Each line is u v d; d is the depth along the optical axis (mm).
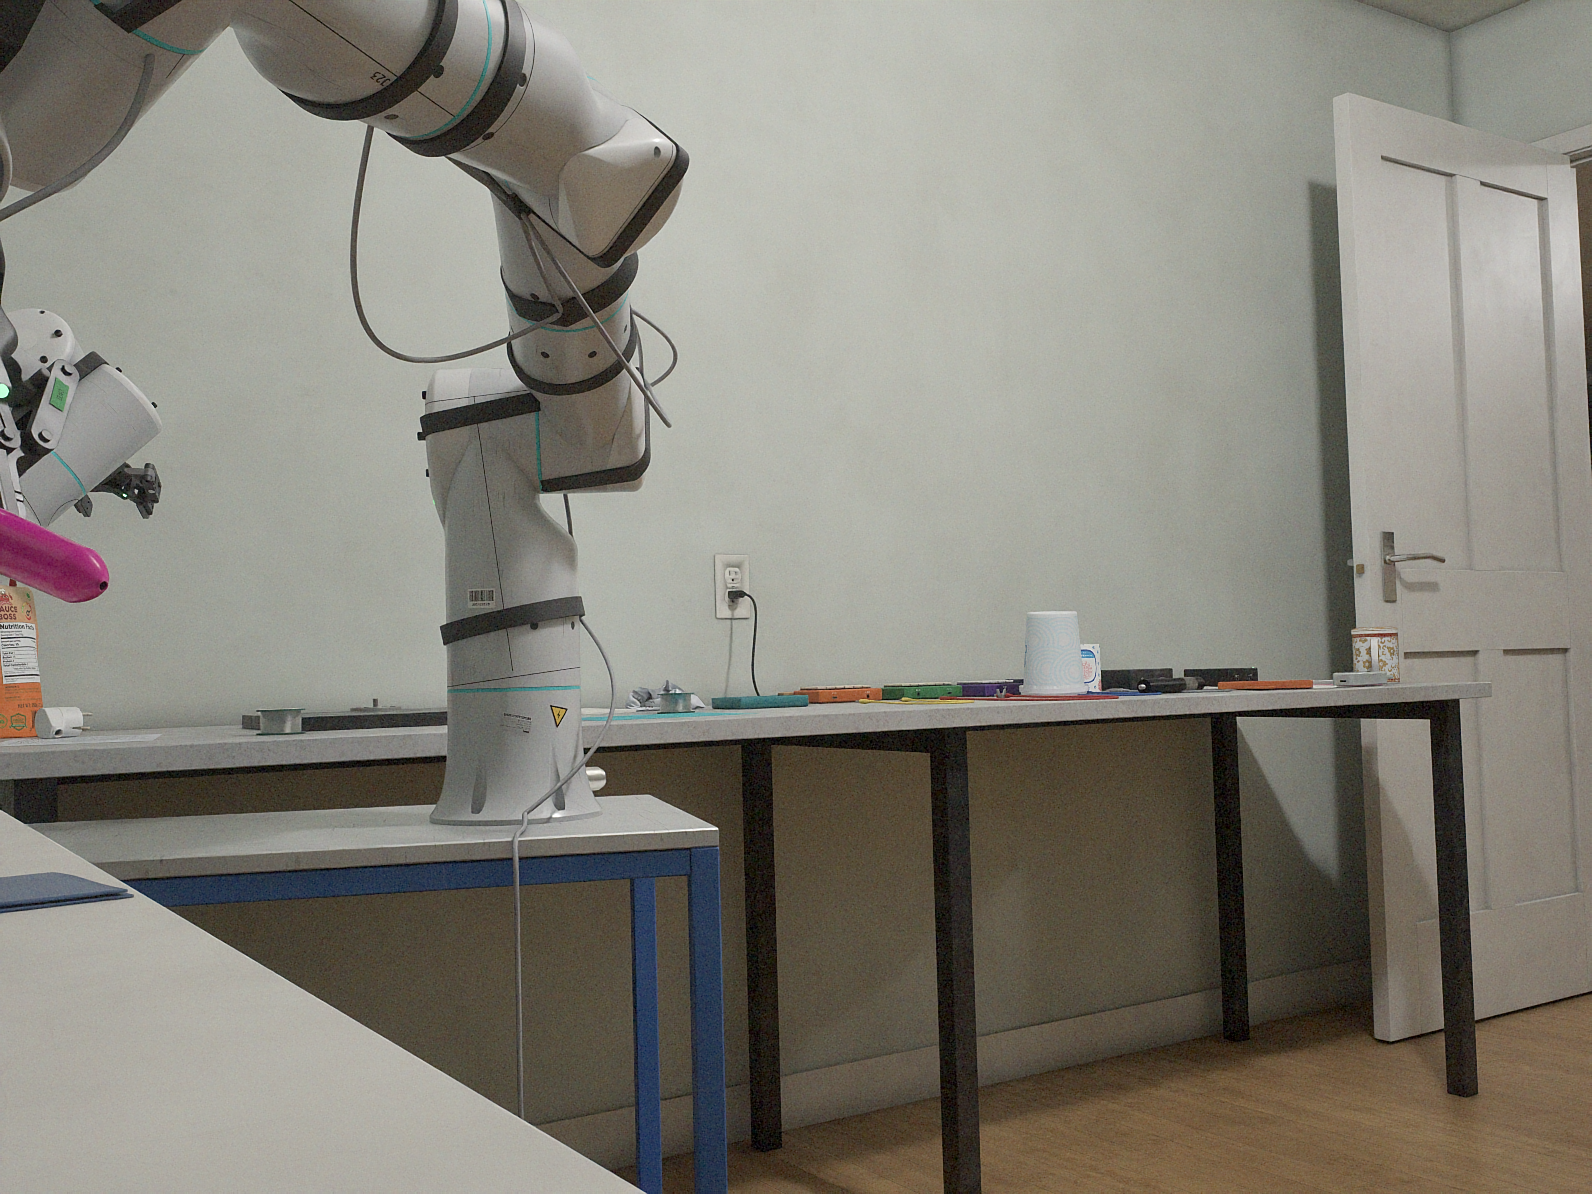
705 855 1272
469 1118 204
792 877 2738
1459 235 3450
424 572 2394
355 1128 201
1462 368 3443
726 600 2688
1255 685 2667
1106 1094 2861
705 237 2710
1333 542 3620
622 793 2562
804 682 2775
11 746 1613
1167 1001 3225
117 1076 232
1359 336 3229
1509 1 3809
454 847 1222
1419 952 3228
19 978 313
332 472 2324
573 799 1383
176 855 1177
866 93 2926
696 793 2640
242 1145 195
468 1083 2389
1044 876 3066
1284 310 3568
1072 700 2318
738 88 2766
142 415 1674
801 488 2794
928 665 2933
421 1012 2354
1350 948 3574
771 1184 2411
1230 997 3235
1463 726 3379
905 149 2971
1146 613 3265
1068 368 3178
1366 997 3583
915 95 2992
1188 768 3309
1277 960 3433
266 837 1296
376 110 845
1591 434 11527
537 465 1395
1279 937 3441
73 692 2110
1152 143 3354
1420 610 3294
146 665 2164
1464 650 3374
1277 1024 3368
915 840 2894
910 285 2960
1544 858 3522
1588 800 3610
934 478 2966
